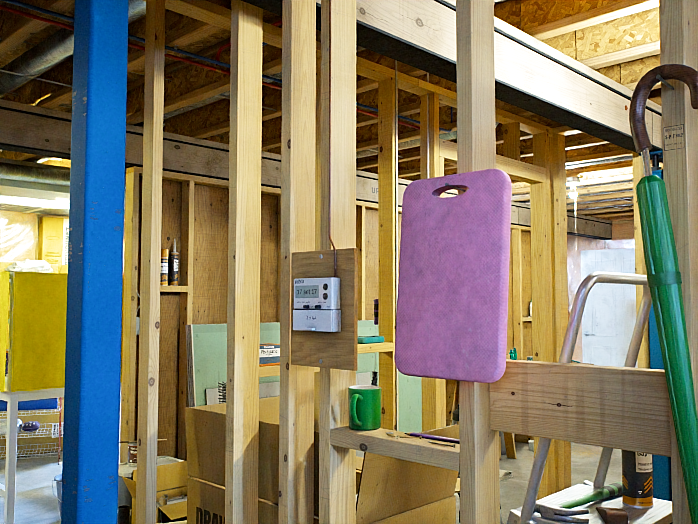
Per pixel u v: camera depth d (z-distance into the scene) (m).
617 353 8.730
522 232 7.576
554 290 4.218
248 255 1.956
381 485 1.784
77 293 1.457
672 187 1.111
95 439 1.441
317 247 2.862
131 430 4.108
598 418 1.232
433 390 3.300
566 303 4.175
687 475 1.033
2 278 4.289
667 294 1.058
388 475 1.797
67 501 1.446
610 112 3.301
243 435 1.918
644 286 1.627
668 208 1.083
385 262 3.137
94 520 1.432
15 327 4.178
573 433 1.264
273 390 4.743
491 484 1.386
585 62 3.131
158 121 2.288
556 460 4.159
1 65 3.812
